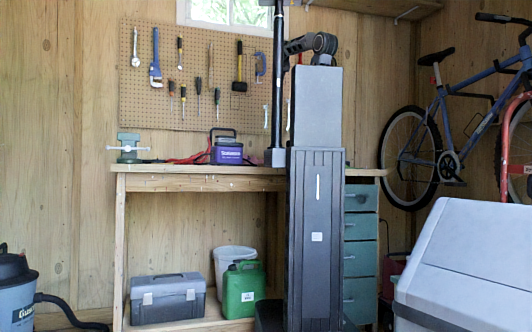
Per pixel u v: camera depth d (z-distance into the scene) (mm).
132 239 2488
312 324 1680
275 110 1792
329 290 1686
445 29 2829
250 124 2690
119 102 2430
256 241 2741
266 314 1911
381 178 2939
